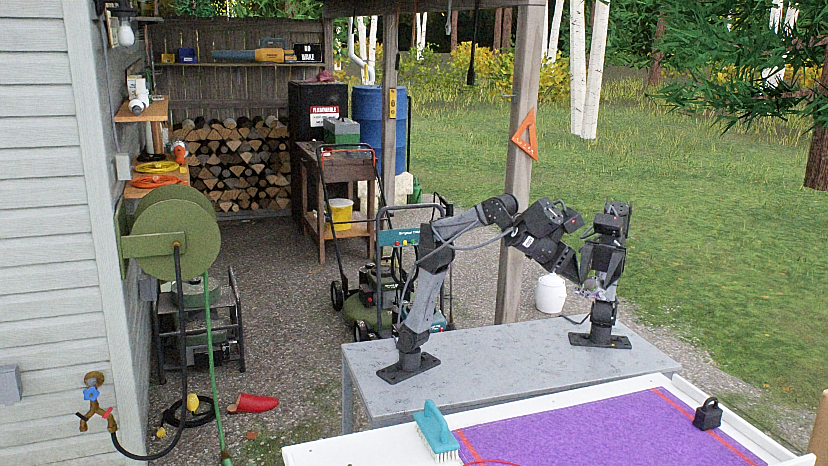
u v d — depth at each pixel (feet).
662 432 4.841
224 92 20.064
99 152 6.771
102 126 6.739
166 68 19.120
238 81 19.946
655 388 5.462
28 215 6.755
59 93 6.504
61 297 7.129
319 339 12.397
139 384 8.553
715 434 4.832
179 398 10.269
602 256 5.031
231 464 8.600
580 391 5.413
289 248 17.533
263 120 19.362
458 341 6.349
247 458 8.876
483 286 15.255
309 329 12.801
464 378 5.665
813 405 10.498
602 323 6.280
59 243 6.945
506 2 9.202
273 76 20.448
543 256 4.606
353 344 6.227
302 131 18.033
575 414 5.051
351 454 4.521
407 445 4.639
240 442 9.218
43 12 6.227
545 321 6.850
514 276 9.980
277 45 20.195
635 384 5.544
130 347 7.594
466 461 4.457
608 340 6.317
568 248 4.591
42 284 7.009
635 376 5.837
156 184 8.641
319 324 13.033
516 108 9.194
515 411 5.099
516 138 9.177
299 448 4.569
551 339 6.443
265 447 9.125
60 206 6.867
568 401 5.259
